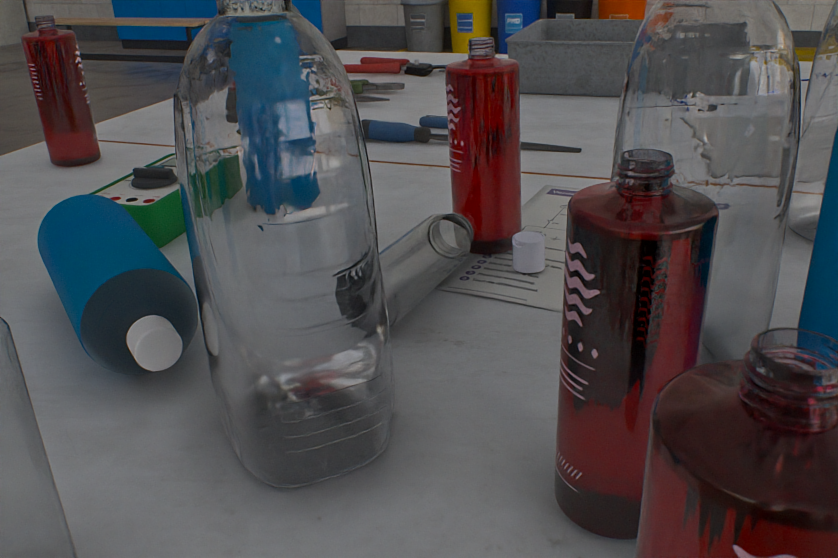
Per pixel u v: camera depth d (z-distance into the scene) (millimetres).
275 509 410
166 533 396
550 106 1245
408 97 1346
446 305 619
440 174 935
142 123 1235
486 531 390
